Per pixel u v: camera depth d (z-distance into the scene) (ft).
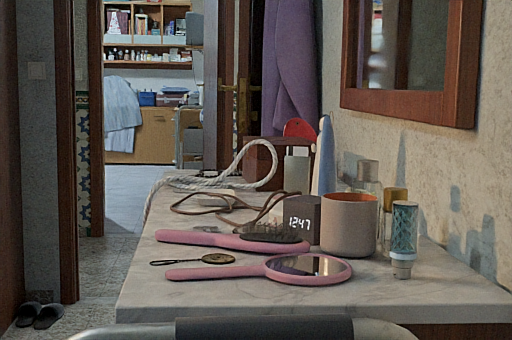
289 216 3.217
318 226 3.135
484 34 2.809
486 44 2.789
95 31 13.789
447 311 2.329
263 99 6.672
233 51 14.057
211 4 15.325
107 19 27.004
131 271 2.655
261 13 9.646
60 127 9.670
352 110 5.173
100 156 14.274
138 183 22.228
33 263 9.973
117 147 26.778
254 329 1.876
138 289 2.426
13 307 9.342
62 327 9.132
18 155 9.555
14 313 9.395
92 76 13.917
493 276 2.710
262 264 2.660
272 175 4.591
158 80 28.256
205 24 16.524
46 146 9.735
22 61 9.536
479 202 2.848
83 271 11.839
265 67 6.623
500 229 2.650
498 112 2.674
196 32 21.978
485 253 2.786
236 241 2.977
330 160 3.908
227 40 14.015
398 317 2.319
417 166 3.648
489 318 2.345
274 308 2.280
